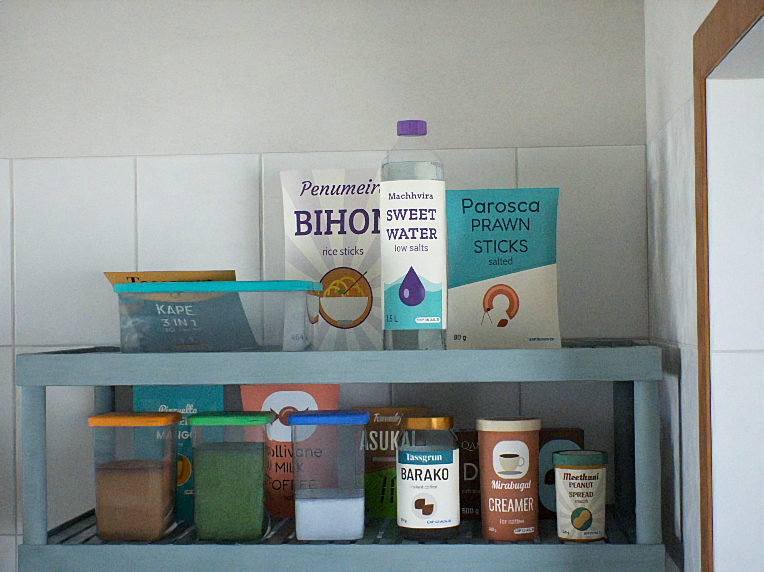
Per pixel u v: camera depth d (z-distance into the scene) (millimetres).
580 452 1985
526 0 2288
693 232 1744
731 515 1616
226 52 2324
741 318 1617
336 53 2310
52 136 2344
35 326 2343
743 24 1339
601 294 2274
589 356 1880
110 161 2336
